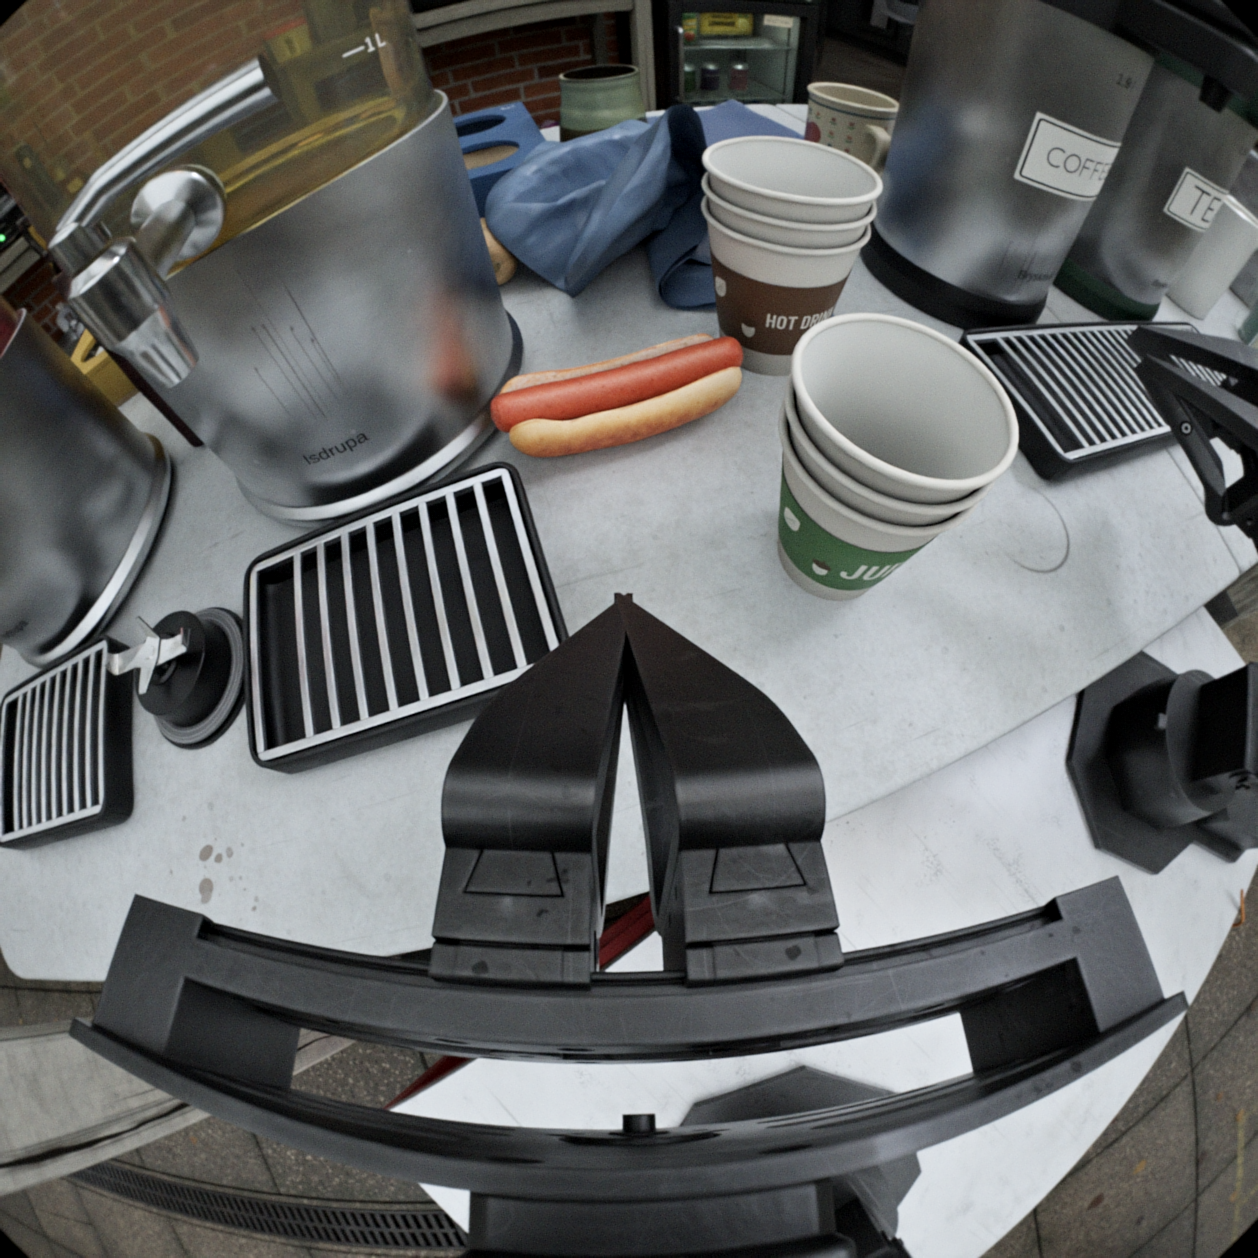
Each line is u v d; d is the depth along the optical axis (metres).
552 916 0.059
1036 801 0.359
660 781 0.078
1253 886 0.666
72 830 0.191
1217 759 0.251
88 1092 0.162
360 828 0.209
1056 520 0.242
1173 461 0.258
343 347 0.176
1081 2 0.081
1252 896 0.658
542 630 0.233
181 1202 0.551
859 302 0.312
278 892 0.199
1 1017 0.682
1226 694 0.263
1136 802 0.320
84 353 0.327
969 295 0.275
